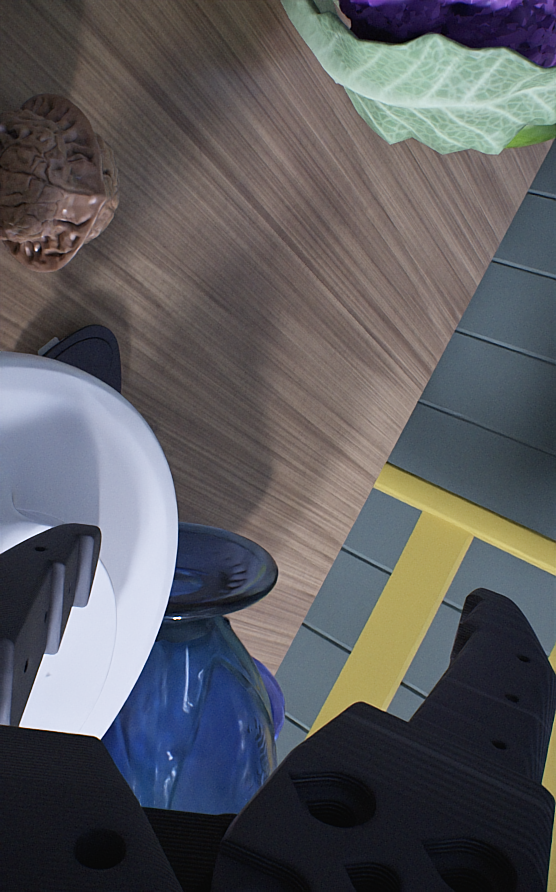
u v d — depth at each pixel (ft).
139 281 0.991
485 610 0.409
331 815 0.218
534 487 3.791
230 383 1.176
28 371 0.536
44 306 0.906
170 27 0.900
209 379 1.141
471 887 0.205
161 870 0.185
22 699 0.362
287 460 1.345
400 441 4.134
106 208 0.773
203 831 0.228
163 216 0.984
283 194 1.121
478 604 0.417
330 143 1.155
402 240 1.368
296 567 1.481
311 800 0.215
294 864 0.190
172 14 0.896
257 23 0.986
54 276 0.902
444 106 0.816
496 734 0.319
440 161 1.369
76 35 0.824
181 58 0.925
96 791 0.200
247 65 0.997
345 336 1.343
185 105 0.951
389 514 4.036
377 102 0.854
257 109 1.034
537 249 4.163
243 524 1.317
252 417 1.240
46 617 0.394
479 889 0.203
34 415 0.547
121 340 1.002
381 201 1.288
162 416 1.099
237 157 1.037
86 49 0.837
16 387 0.531
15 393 0.531
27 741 0.217
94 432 0.591
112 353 0.971
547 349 3.976
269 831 0.197
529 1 0.761
